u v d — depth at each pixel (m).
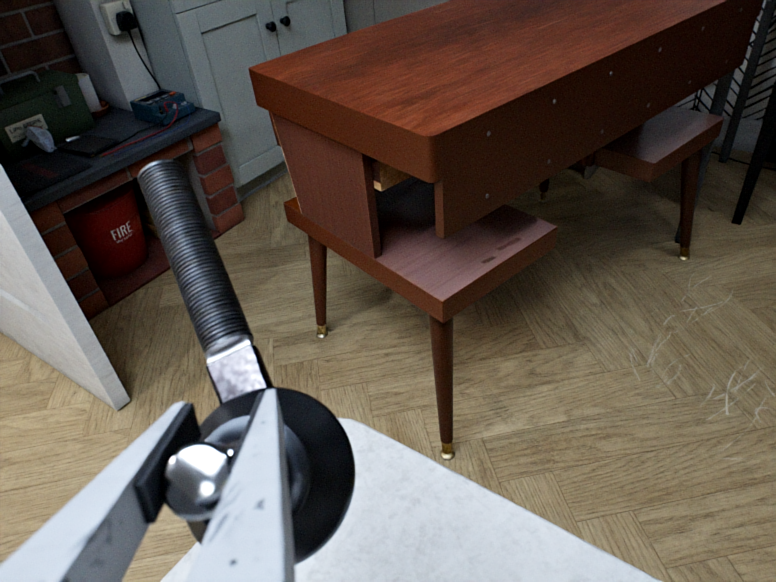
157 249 2.016
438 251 1.125
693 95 2.252
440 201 0.882
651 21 1.134
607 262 1.766
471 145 0.865
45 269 1.190
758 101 2.141
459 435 1.309
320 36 2.283
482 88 0.930
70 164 1.629
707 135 1.464
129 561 0.106
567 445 1.265
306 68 1.088
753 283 1.635
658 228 1.885
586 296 1.650
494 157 0.915
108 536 0.100
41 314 1.375
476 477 1.222
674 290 1.639
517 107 0.899
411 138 0.832
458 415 1.354
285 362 1.540
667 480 1.182
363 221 1.086
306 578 0.345
